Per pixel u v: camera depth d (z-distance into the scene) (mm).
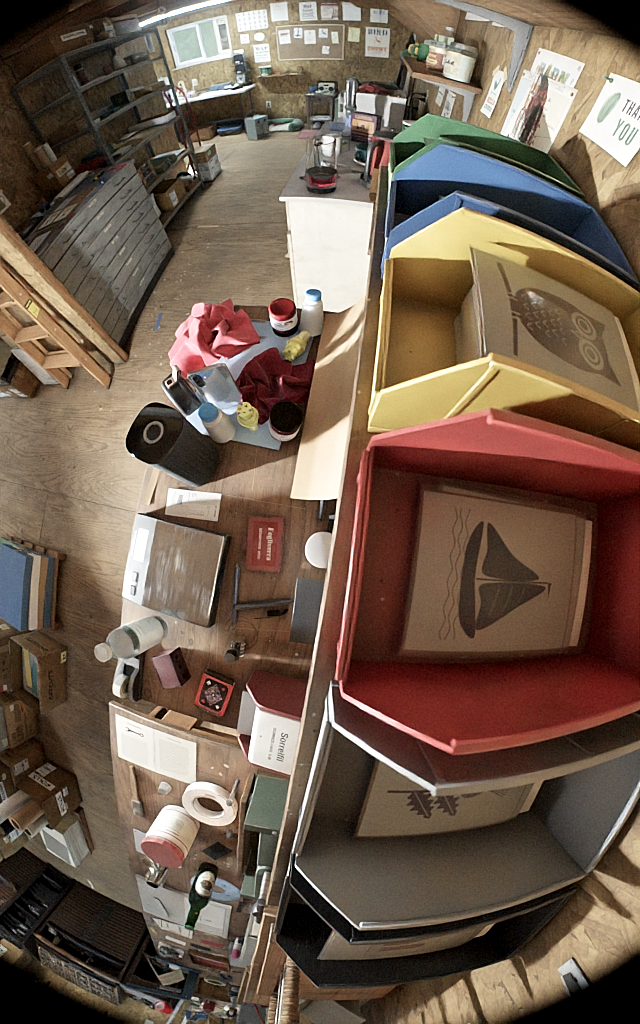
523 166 164
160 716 642
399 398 170
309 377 639
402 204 255
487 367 122
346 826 165
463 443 147
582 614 186
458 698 137
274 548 603
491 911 62
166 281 1776
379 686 154
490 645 181
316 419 602
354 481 221
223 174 2073
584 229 182
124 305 1519
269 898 151
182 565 575
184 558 577
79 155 916
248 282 1742
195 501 636
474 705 127
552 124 149
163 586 568
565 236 138
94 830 1115
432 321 238
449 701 134
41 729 1268
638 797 71
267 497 636
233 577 611
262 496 636
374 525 211
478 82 266
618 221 136
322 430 587
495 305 149
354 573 162
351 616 159
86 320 1207
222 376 537
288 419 575
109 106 714
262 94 1881
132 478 1536
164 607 561
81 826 1054
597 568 199
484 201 141
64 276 982
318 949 87
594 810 97
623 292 139
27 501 1529
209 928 351
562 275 157
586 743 99
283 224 1855
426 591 188
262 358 642
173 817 433
